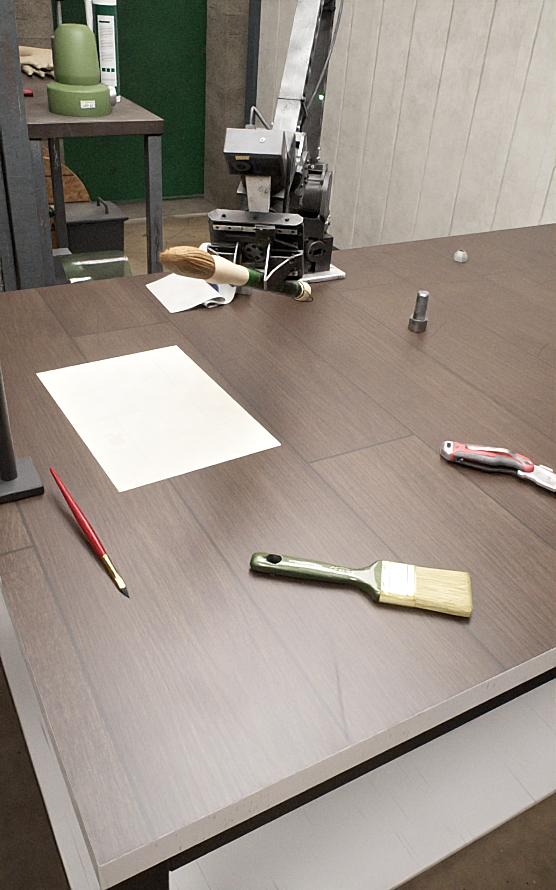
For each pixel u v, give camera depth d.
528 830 1.276
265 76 3.660
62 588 0.692
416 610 0.700
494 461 0.887
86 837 0.515
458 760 1.120
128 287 1.296
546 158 2.274
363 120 3.029
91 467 0.851
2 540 0.740
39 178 1.540
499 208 2.500
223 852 0.982
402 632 0.676
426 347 1.178
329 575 0.714
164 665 0.626
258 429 0.943
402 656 0.652
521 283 1.449
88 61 1.527
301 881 0.959
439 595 0.700
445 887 1.188
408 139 2.830
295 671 0.631
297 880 0.959
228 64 3.718
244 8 3.615
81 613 0.668
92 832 0.506
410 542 0.781
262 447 0.909
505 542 0.792
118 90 1.710
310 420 0.970
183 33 3.822
